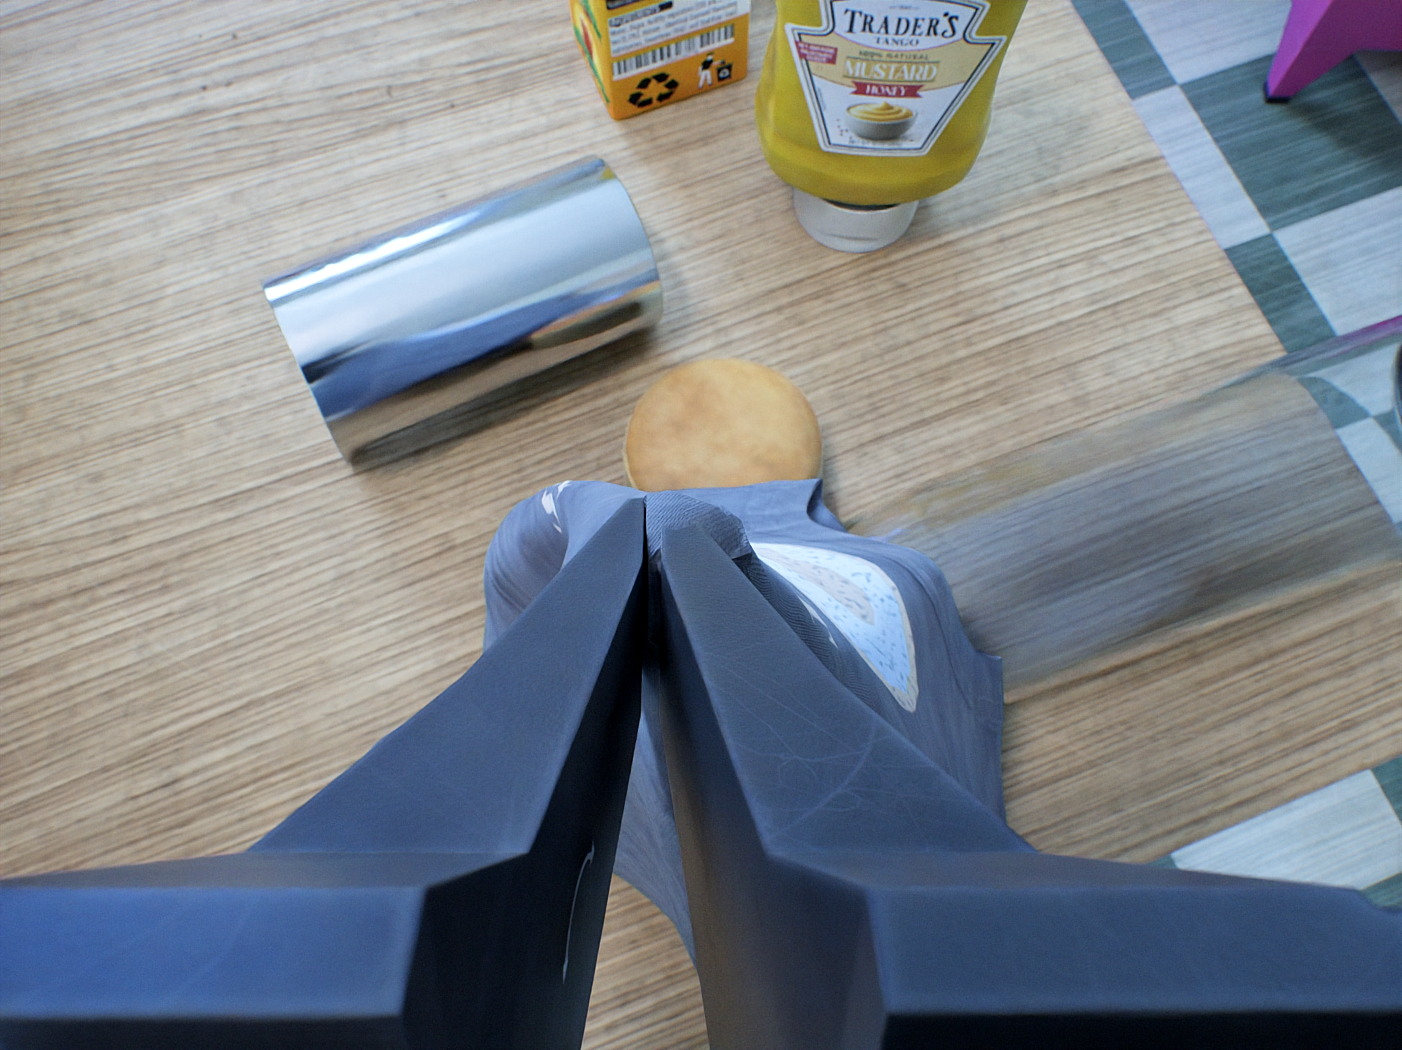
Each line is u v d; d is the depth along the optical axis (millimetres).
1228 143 1514
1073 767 356
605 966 336
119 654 365
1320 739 359
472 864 64
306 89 434
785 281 410
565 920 88
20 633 366
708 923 98
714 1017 99
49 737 356
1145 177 425
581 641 96
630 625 107
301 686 362
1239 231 1471
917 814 77
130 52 439
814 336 403
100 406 392
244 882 54
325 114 431
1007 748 357
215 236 414
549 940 82
